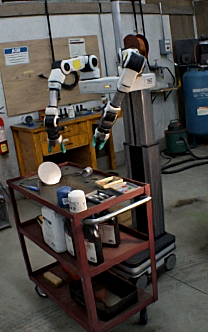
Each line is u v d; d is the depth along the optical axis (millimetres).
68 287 2037
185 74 5137
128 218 3239
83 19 4292
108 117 1751
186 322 1802
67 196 1537
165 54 5252
